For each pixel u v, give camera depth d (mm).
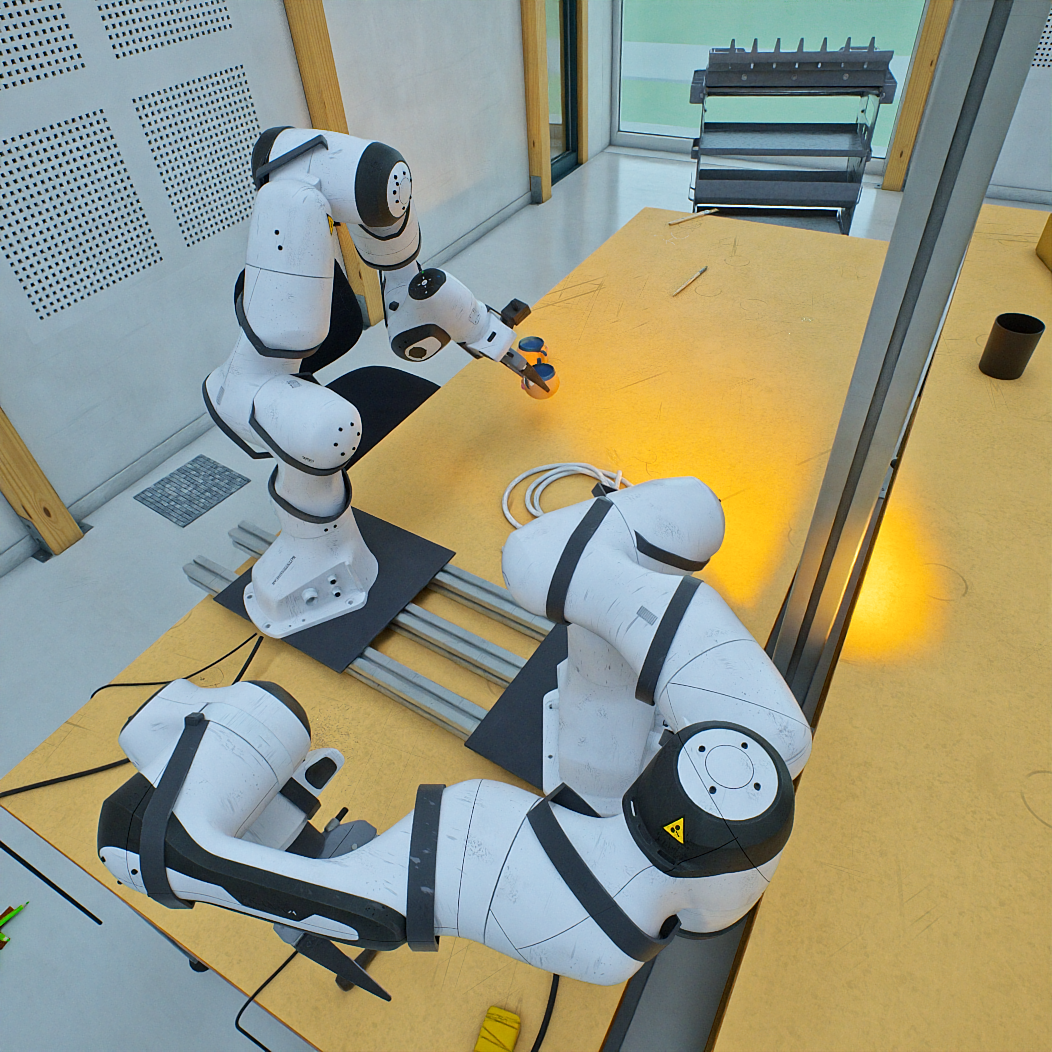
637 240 2324
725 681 619
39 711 2058
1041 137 4072
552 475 1489
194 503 2675
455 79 3711
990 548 1099
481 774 1030
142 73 2369
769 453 1513
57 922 1643
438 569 1259
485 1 3729
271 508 2642
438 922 520
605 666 876
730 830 480
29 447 2418
